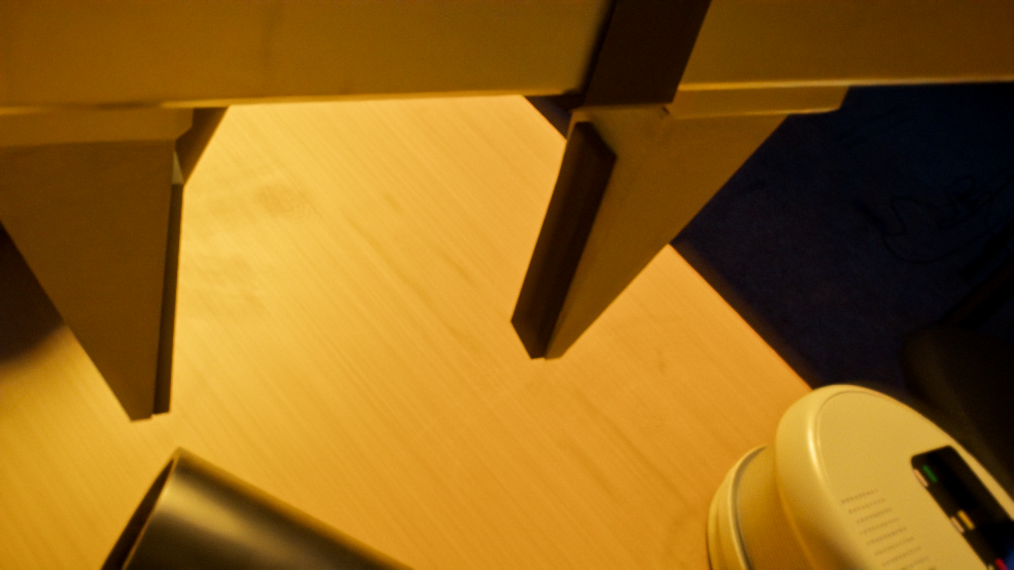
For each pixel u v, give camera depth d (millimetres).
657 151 108
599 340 359
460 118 423
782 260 2510
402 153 379
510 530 269
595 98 68
